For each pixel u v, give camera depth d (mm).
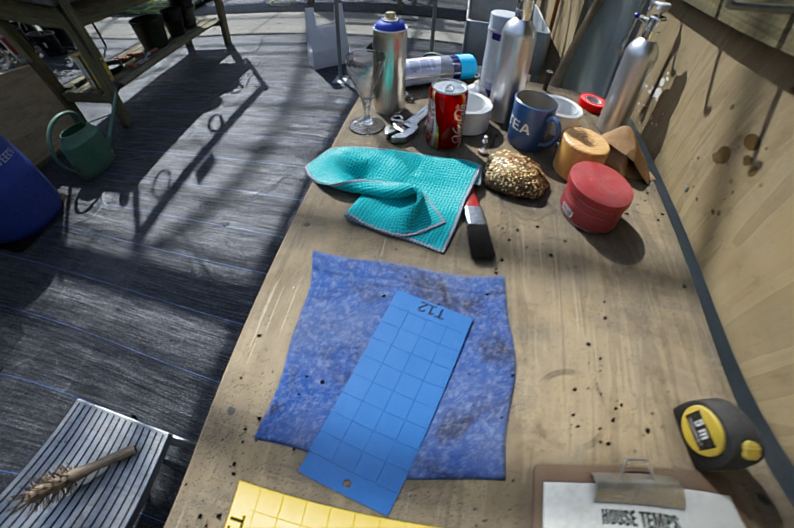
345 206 573
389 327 442
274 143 2131
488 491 330
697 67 531
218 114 2373
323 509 315
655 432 359
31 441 1049
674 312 462
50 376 1188
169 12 2605
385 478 337
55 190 1757
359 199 570
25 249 1587
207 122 2310
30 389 1155
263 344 427
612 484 316
